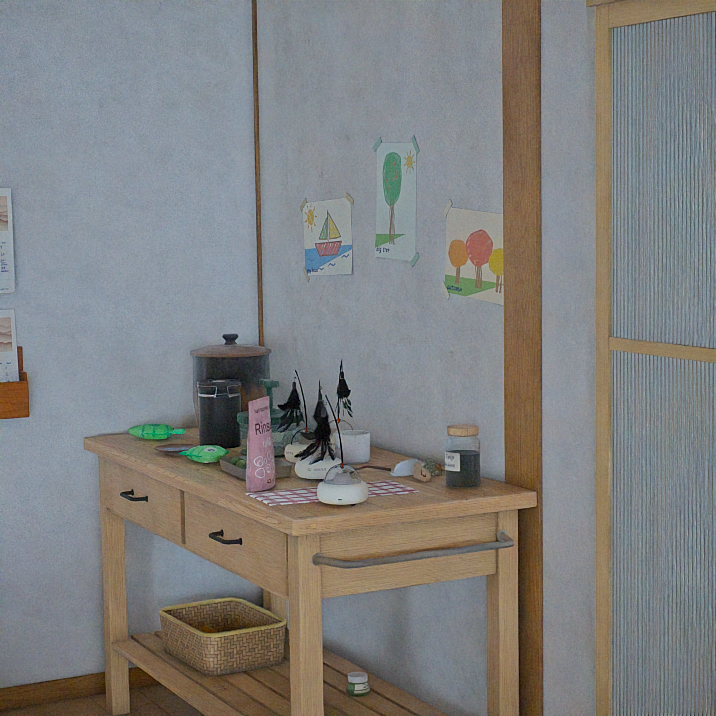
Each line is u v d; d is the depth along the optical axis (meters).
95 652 5.000
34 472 4.862
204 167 5.038
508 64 3.795
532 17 3.695
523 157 3.762
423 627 4.346
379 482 3.931
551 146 3.680
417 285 4.264
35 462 4.861
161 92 4.952
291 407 4.205
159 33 4.934
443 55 4.077
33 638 4.903
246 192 5.111
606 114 3.424
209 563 5.156
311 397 4.879
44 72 4.777
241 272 5.126
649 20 3.278
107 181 4.895
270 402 4.400
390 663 4.527
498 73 3.857
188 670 4.475
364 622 4.655
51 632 4.928
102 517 4.768
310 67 4.751
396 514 3.623
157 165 4.965
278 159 4.987
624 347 3.420
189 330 5.059
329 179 4.685
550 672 3.812
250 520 3.777
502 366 3.919
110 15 4.857
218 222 5.075
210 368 4.666
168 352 5.032
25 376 4.776
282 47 4.913
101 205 4.892
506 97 3.811
